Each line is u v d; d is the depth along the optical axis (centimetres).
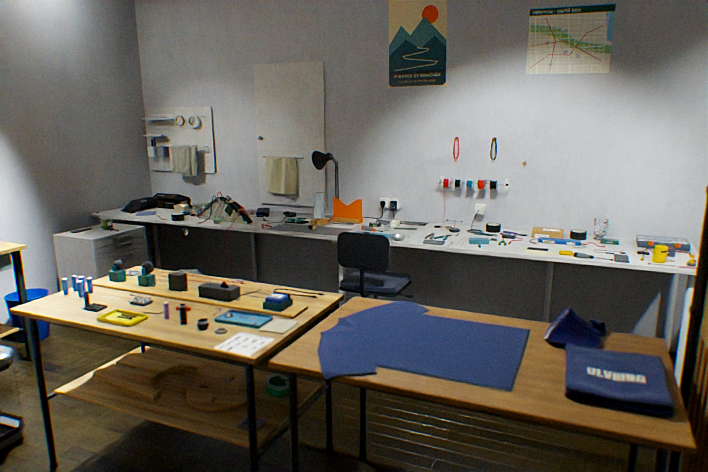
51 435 240.7
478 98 375.0
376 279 361.8
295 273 464.9
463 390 158.0
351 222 405.0
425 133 394.8
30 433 270.8
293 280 467.2
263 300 230.7
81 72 429.7
